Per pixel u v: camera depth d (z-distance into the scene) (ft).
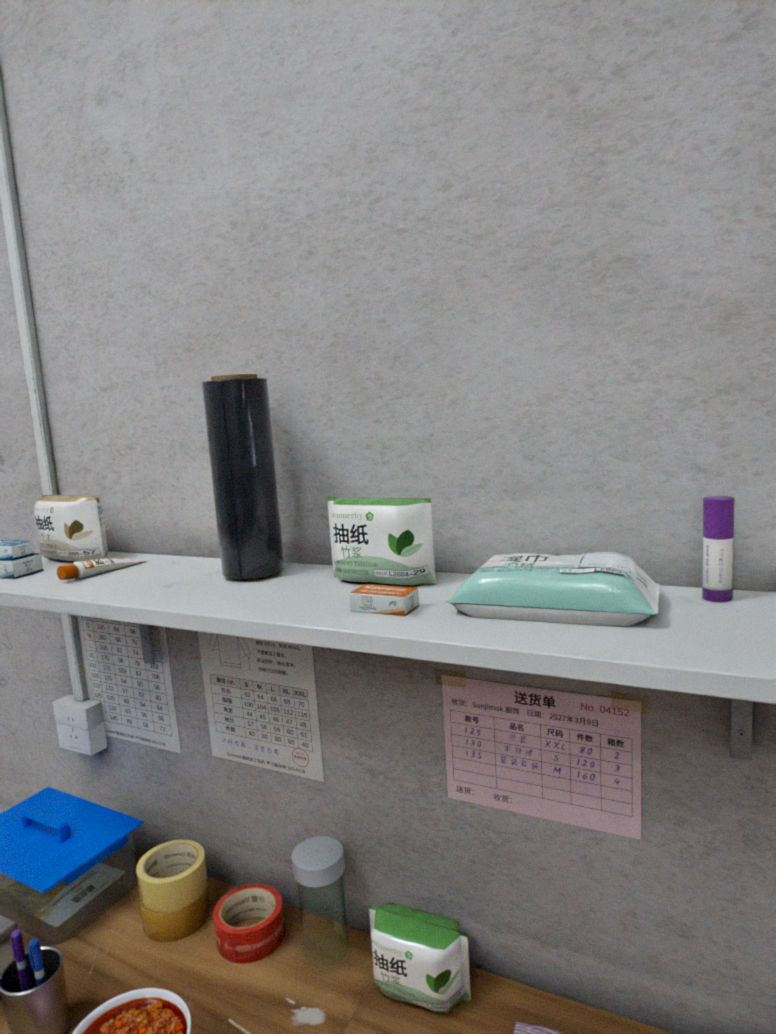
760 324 2.082
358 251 2.652
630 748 2.499
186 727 3.578
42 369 3.603
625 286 2.238
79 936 3.235
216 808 3.583
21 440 3.784
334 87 2.578
